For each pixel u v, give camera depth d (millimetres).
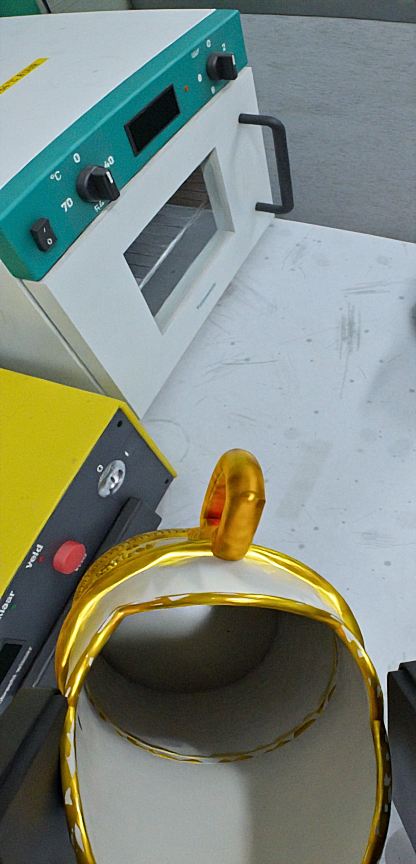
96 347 449
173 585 95
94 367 477
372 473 531
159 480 515
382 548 498
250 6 794
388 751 79
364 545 502
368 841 66
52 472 384
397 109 911
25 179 322
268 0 774
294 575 112
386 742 81
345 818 74
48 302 390
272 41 854
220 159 500
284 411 572
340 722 98
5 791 57
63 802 66
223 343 619
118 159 376
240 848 75
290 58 878
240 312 635
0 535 368
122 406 402
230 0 793
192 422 580
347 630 96
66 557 393
